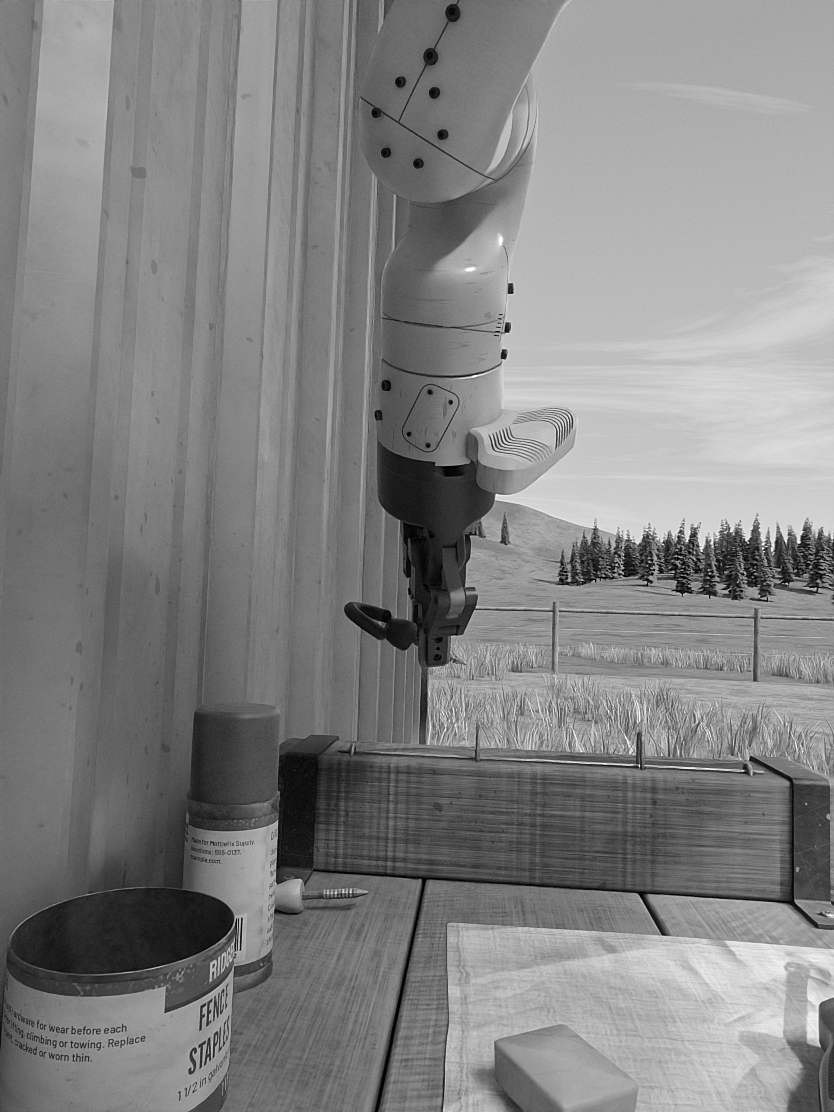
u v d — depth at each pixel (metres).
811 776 0.588
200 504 0.668
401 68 0.328
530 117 0.375
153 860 0.589
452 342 0.401
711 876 0.582
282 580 0.931
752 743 6.685
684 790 0.588
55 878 0.398
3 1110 0.292
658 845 0.587
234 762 0.426
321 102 1.050
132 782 0.549
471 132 0.332
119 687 0.515
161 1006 0.291
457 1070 0.351
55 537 0.404
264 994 0.417
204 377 0.670
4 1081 0.294
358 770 0.612
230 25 0.710
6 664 0.390
